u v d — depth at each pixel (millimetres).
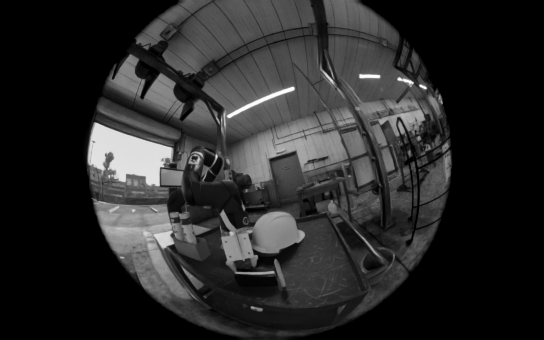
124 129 764
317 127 3937
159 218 2554
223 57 1279
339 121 3635
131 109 868
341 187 2895
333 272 133
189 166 324
